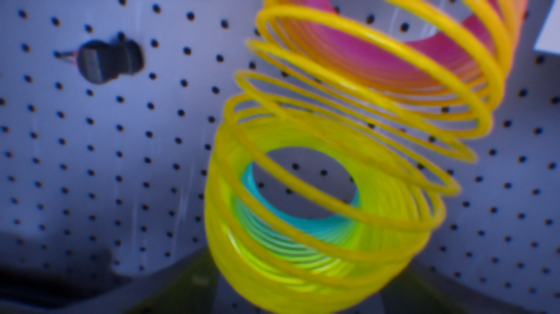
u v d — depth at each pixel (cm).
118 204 34.5
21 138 32.2
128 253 37.0
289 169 31.6
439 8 25.4
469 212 32.2
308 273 8.4
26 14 28.3
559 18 25.1
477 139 29.3
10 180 34.3
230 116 8.7
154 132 31.0
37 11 27.4
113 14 27.1
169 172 32.6
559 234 32.5
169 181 33.0
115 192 33.9
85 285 39.4
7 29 28.1
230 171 8.5
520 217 32.3
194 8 26.5
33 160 33.2
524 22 25.4
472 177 30.7
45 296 39.4
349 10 25.9
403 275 10.8
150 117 30.5
